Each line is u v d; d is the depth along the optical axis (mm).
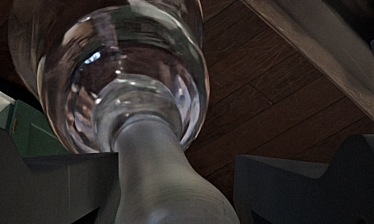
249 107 1877
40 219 82
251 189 117
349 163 67
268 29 1644
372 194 60
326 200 74
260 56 1719
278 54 1713
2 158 68
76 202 100
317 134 1976
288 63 1739
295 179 88
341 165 70
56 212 89
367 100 488
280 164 104
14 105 1693
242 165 125
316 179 79
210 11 1598
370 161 61
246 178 121
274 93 1831
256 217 115
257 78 1784
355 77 468
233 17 1614
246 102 1860
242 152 2042
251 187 117
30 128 1685
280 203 96
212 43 1682
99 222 117
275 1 414
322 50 447
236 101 1856
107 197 124
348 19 425
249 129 1954
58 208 90
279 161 112
